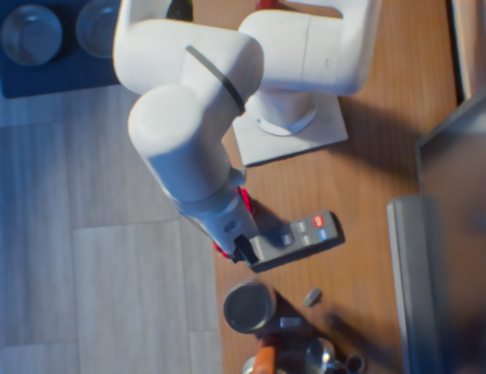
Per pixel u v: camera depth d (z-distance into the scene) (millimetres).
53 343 1668
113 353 1657
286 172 1058
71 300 1674
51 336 1669
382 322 1029
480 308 661
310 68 749
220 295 1047
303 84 770
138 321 1660
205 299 1655
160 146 516
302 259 1044
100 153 1704
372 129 1056
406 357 937
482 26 951
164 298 1661
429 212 857
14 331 1676
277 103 883
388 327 1028
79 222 1691
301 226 1027
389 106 1058
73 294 1676
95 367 1656
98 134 1708
